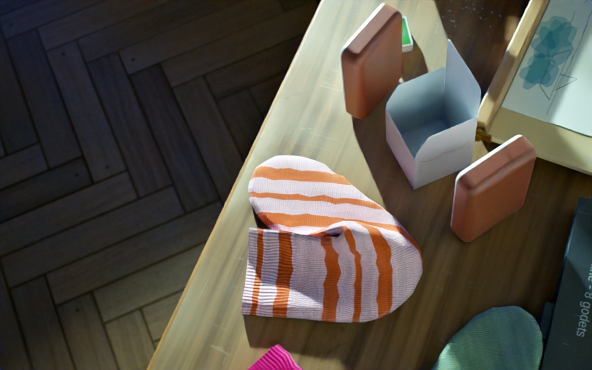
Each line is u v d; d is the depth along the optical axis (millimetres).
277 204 729
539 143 717
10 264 1567
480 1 811
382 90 755
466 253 703
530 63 752
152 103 1691
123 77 1725
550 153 712
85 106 1703
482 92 768
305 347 681
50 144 1672
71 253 1565
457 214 674
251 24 1753
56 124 1691
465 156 717
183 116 1671
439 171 721
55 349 1487
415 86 701
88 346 1484
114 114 1688
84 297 1525
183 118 1669
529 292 683
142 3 1803
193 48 1740
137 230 1573
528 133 722
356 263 692
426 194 729
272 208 728
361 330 682
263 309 690
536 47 758
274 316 691
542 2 760
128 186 1615
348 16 818
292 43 1723
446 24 803
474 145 745
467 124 673
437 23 805
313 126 769
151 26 1775
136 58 1743
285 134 768
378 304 682
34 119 1701
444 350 663
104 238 1572
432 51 792
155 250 1552
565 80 740
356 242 670
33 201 1620
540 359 634
